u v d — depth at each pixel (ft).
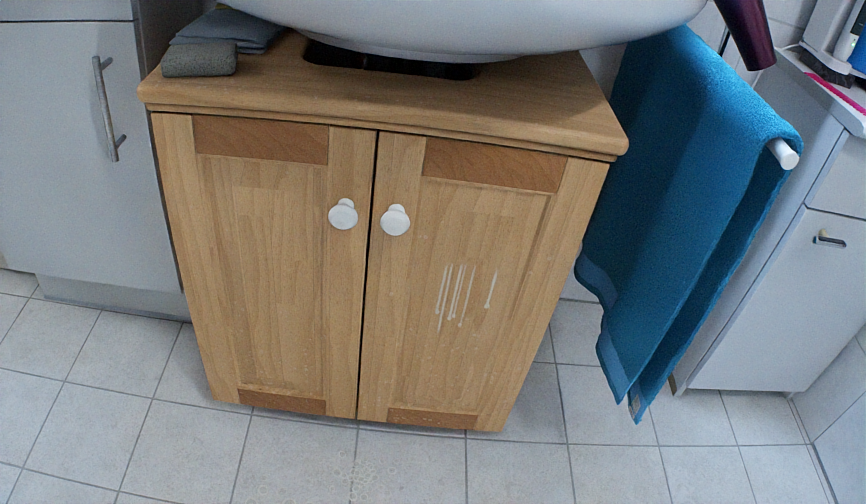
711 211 1.939
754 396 3.860
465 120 1.877
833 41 2.531
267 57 2.066
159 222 2.918
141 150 2.608
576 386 3.784
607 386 3.810
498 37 1.423
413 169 2.055
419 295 2.518
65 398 3.134
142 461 2.934
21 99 2.391
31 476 2.703
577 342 4.096
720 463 3.387
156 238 2.996
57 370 3.273
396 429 3.374
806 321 3.152
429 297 2.510
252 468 3.036
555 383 3.784
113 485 2.785
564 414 3.599
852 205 2.536
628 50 2.891
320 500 2.954
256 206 2.192
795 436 3.595
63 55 2.247
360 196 2.143
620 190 2.788
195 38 2.070
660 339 2.267
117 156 2.480
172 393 3.318
